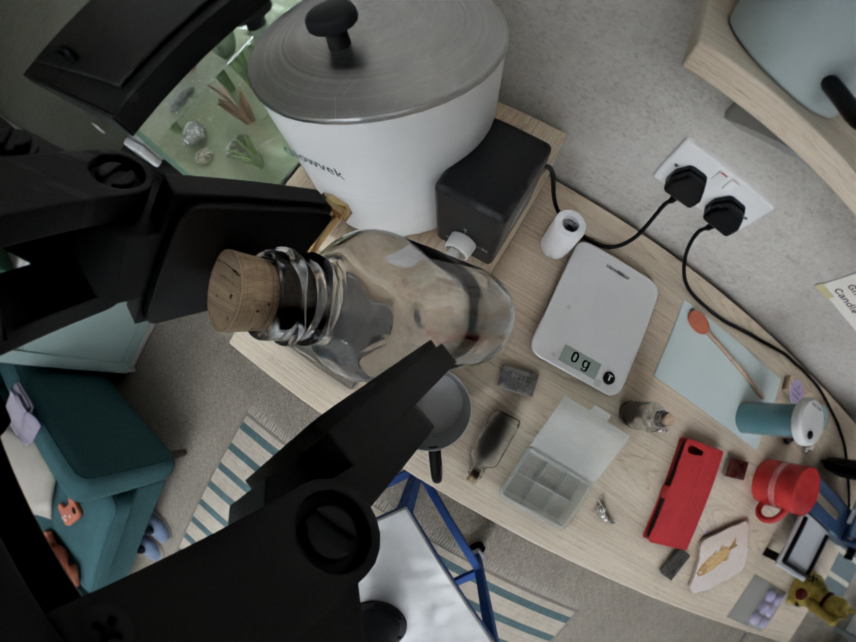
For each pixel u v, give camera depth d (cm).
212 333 130.9
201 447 123.3
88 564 75.3
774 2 6.8
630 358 43.1
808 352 40.8
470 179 24.4
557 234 41.2
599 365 43.2
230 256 5.3
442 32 17.4
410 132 19.3
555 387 44.9
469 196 24.2
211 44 25.6
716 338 43.5
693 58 11.2
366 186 24.9
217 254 5.5
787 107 9.5
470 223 26.9
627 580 39.3
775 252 32.8
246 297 5.1
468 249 29.5
